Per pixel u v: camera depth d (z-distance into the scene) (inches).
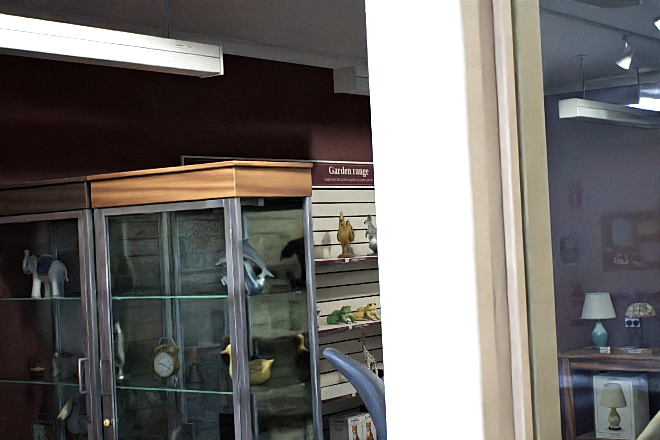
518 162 36.73
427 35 35.90
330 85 261.52
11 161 191.63
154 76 218.34
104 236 165.23
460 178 35.29
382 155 36.99
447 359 35.69
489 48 36.41
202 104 228.29
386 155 36.90
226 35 228.12
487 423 35.21
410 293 36.45
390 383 36.97
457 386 35.49
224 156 232.60
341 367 56.10
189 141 224.92
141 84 215.61
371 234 258.41
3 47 143.18
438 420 35.92
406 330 36.57
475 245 35.17
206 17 208.97
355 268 265.05
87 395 167.98
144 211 160.29
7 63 191.94
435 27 35.72
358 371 55.84
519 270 36.43
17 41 144.67
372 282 270.42
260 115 241.94
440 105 35.67
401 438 36.76
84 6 194.30
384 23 36.85
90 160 205.01
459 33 35.23
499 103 36.49
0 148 190.03
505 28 36.46
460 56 35.22
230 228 150.51
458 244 35.38
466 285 35.24
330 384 255.67
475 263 35.14
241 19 212.49
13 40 144.19
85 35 153.58
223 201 151.55
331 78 261.94
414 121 36.24
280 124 246.95
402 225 36.58
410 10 36.25
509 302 36.42
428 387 36.12
